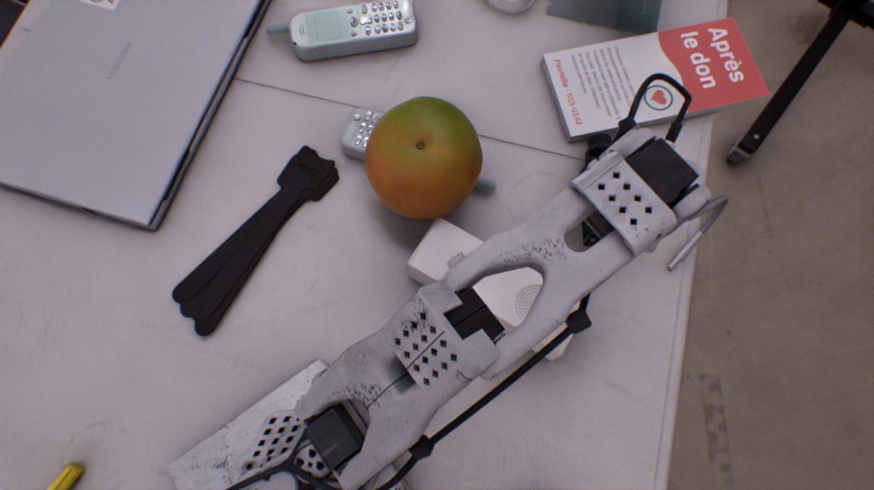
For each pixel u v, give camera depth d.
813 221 1.313
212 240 0.521
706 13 0.602
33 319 0.498
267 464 0.389
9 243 0.521
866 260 1.282
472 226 0.525
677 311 0.500
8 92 0.549
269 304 0.502
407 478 0.455
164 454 0.462
